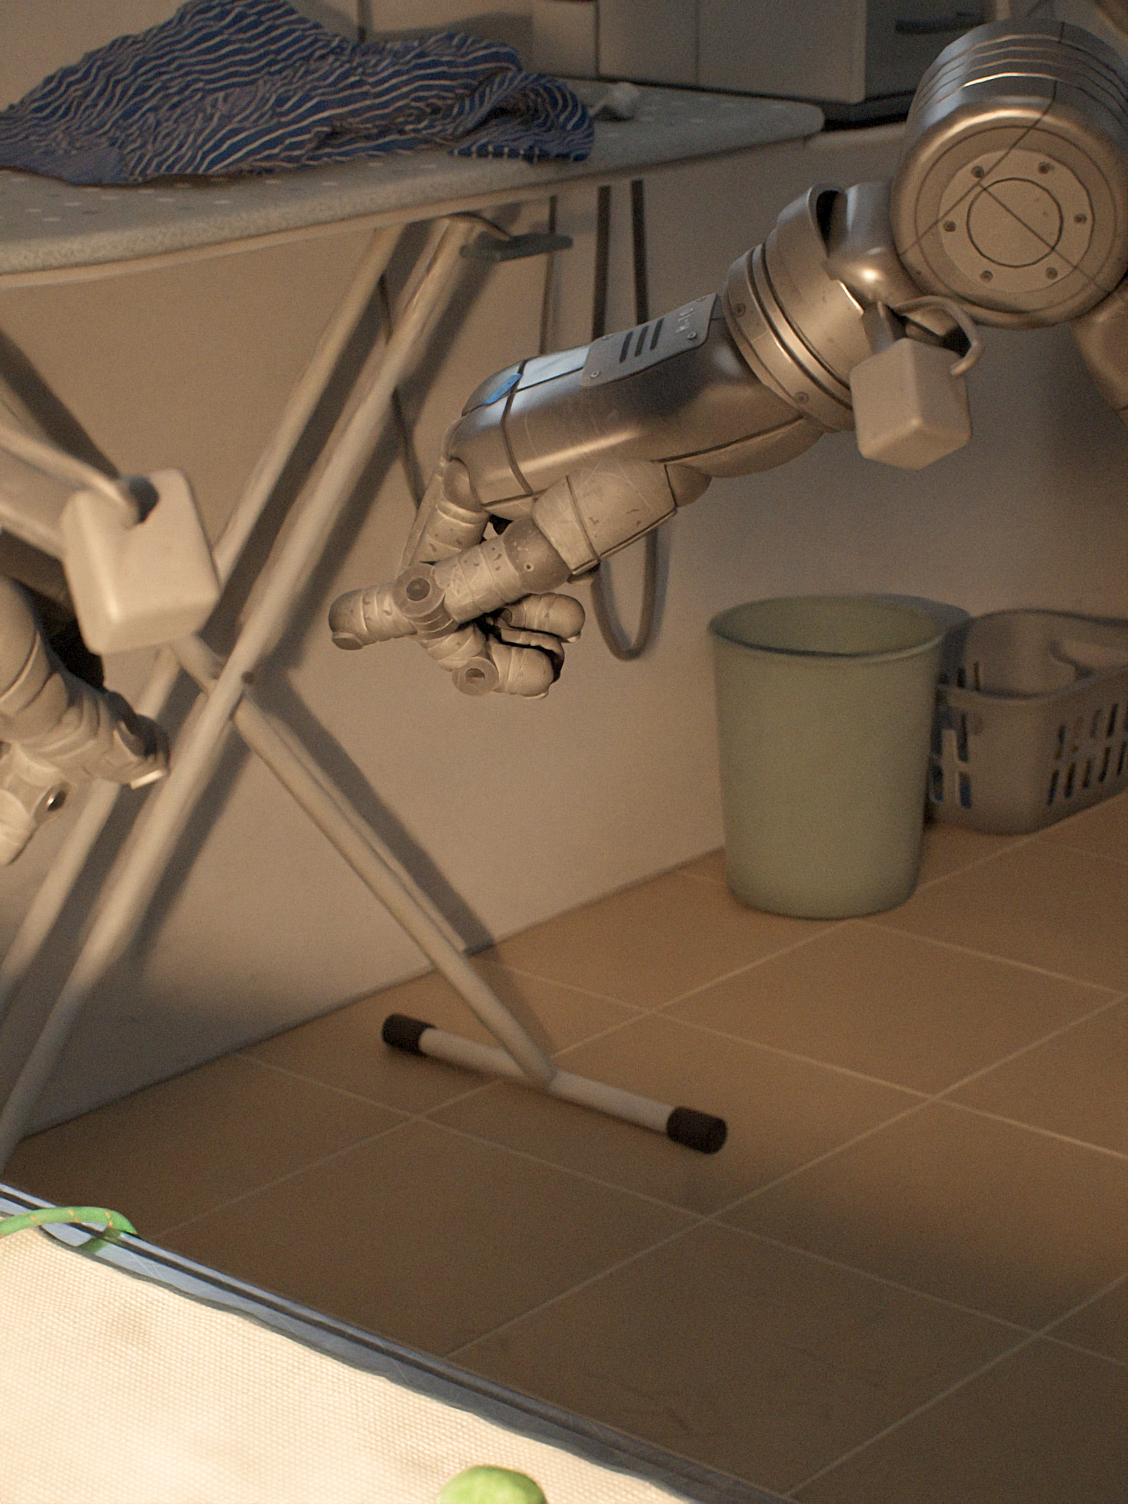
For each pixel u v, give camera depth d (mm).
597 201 3424
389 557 3415
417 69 2735
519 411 1022
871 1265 2936
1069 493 4333
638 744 3771
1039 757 3921
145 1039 3287
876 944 3643
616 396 1009
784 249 987
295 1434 953
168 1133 3198
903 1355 2784
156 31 2849
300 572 2819
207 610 629
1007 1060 3352
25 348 3013
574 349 1045
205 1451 943
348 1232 3001
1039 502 4285
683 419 1000
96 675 818
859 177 3877
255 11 2899
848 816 3663
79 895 3186
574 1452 943
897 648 3802
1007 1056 3360
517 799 3634
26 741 775
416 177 2633
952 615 4187
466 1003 3163
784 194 3780
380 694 3443
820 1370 2761
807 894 3697
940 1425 2676
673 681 3797
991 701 3872
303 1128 3208
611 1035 3413
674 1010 3473
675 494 1014
